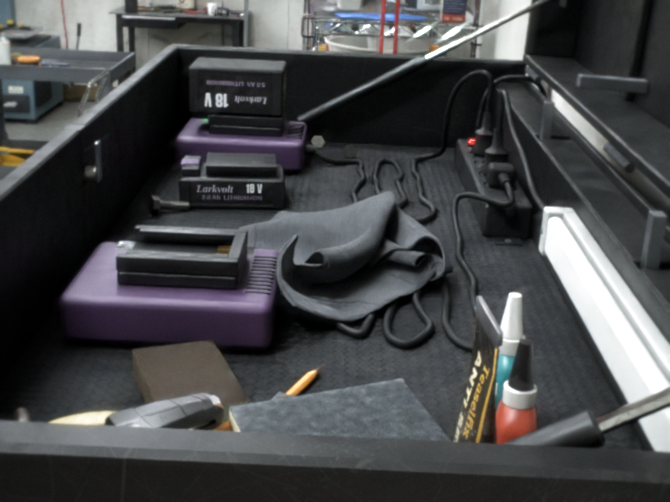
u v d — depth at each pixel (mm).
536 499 387
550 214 869
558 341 808
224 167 1097
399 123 1421
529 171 1009
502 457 391
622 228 778
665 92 992
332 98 1410
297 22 8434
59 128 7679
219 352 713
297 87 1405
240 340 751
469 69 1392
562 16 1373
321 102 1412
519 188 1102
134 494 390
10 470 387
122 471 386
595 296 701
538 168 1044
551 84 1203
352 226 909
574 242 803
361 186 1218
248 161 1119
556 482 385
